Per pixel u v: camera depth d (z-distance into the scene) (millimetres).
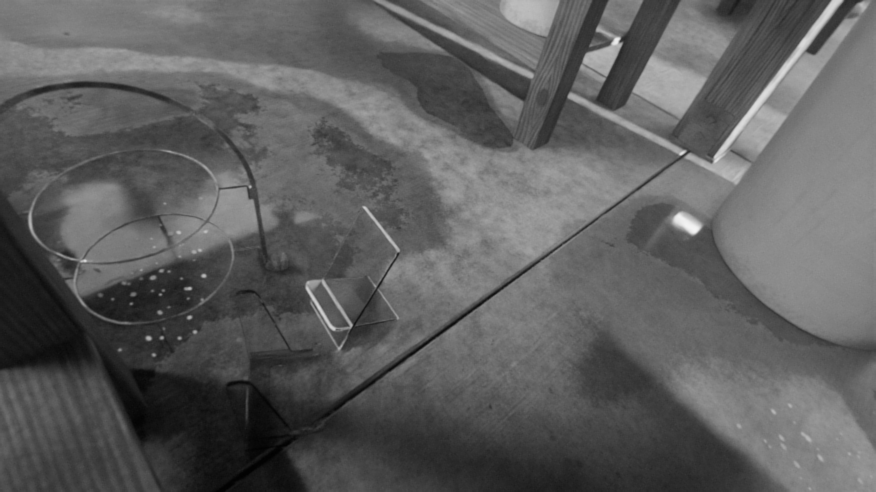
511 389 666
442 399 637
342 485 540
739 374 760
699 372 748
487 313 753
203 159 880
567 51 931
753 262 882
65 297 385
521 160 1075
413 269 788
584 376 704
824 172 736
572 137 1191
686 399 708
